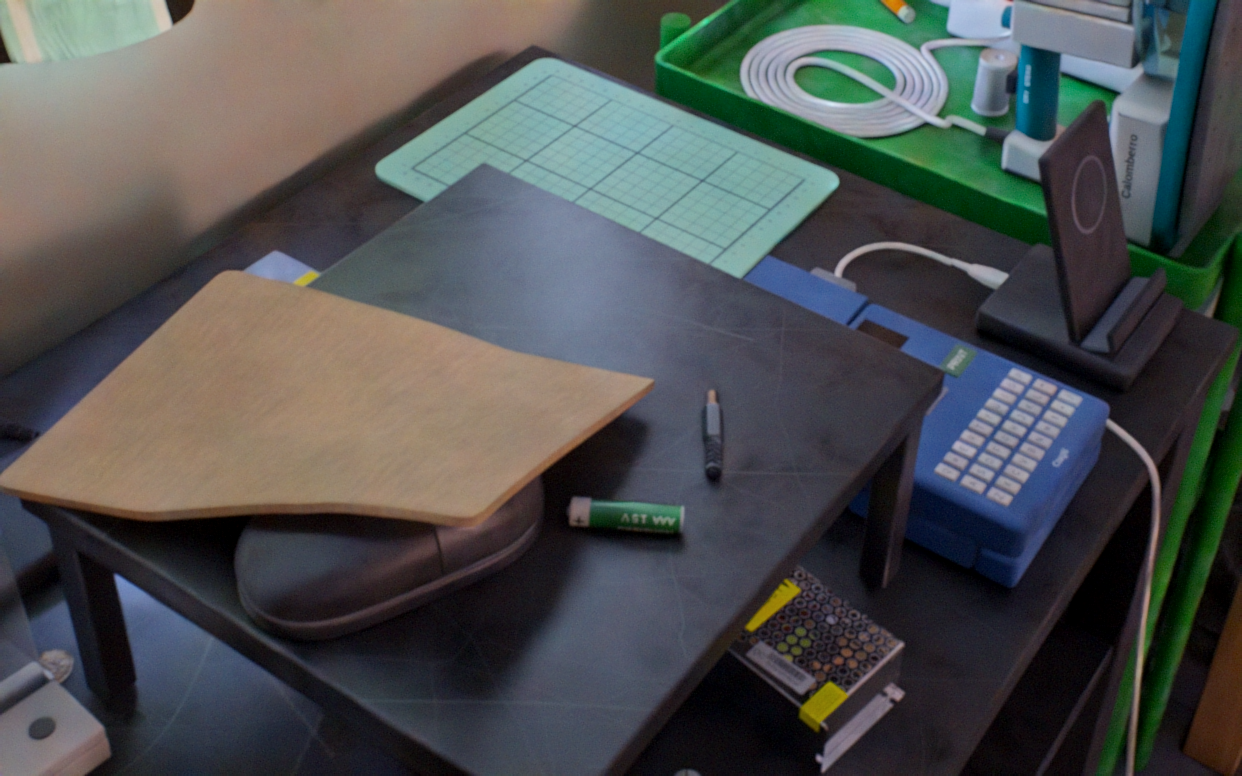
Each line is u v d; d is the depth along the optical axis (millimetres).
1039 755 1009
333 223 995
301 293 740
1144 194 1033
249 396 681
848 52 1233
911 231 1017
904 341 863
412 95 1129
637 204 1020
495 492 577
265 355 704
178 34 931
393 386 673
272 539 597
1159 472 987
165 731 711
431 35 1123
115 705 720
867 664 747
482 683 583
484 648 595
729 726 724
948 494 781
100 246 942
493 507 571
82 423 670
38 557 763
